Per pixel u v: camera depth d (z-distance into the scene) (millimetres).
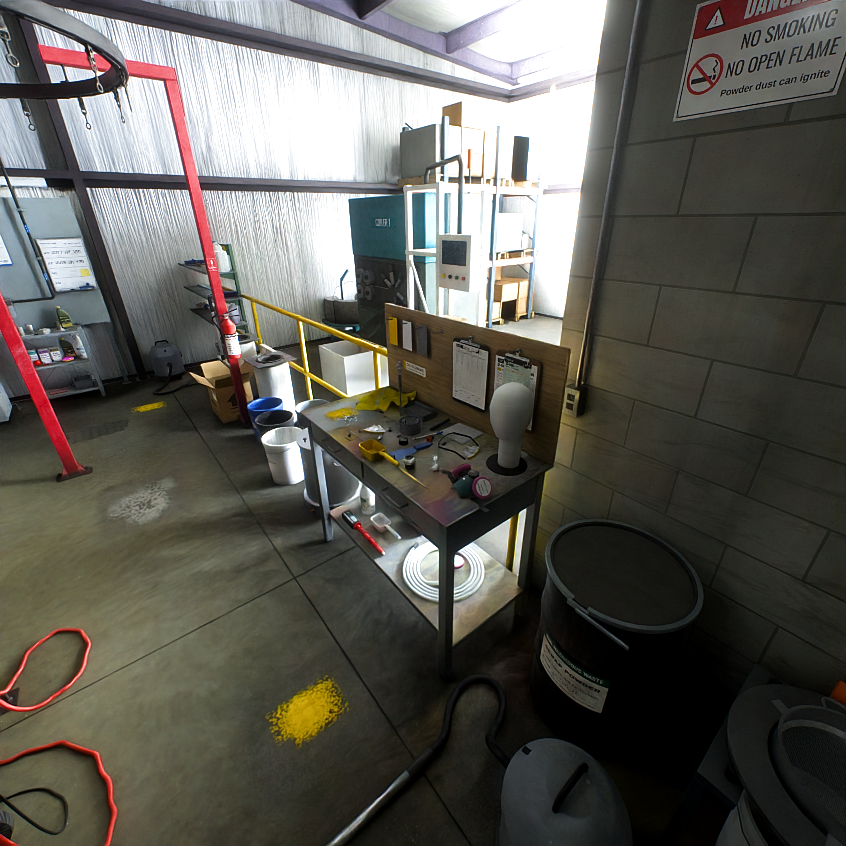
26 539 2648
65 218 4326
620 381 1540
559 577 1389
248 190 5437
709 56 1091
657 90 1201
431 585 2027
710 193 1172
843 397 1075
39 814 1417
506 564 2253
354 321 6311
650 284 1364
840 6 902
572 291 1589
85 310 4675
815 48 946
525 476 1638
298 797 1450
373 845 1336
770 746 1080
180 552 2527
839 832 901
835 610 1219
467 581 2028
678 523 1520
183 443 3760
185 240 5200
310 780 1493
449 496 1527
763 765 1037
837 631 1230
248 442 3761
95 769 1531
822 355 1084
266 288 5998
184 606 2173
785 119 1016
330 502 2771
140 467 3404
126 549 2556
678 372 1373
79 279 4546
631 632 1244
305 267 6249
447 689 1774
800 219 1045
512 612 2114
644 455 1548
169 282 5238
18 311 4340
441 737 1580
